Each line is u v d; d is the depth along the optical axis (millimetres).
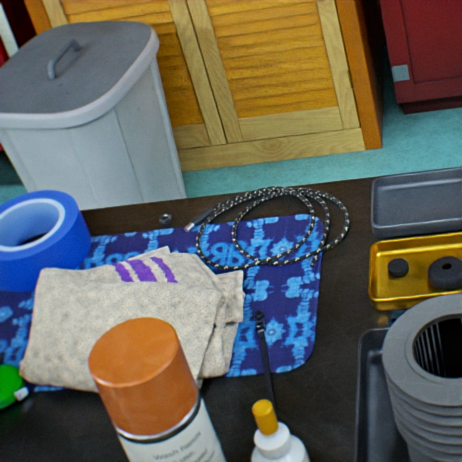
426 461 816
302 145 2677
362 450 842
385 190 1121
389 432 858
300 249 1072
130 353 711
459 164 2549
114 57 2272
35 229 1178
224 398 929
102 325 957
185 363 720
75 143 2183
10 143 2252
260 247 1088
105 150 2215
